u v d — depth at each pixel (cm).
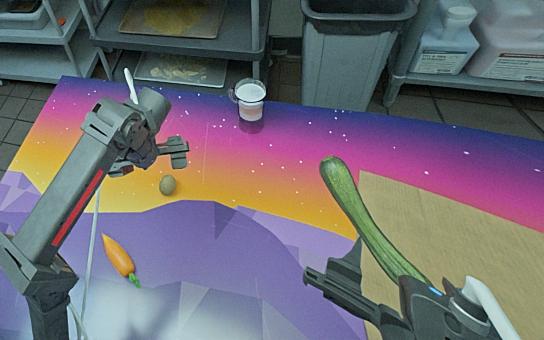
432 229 76.4
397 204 79.6
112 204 97.9
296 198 85.9
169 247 86.3
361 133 92.4
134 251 87.8
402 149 87.2
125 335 75.8
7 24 205.2
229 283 77.4
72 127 120.1
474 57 144.2
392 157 86.5
